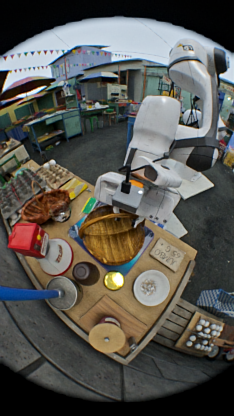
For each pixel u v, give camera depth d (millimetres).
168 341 459
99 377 79
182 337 438
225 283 736
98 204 527
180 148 209
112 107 5092
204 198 1421
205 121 158
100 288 325
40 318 187
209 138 157
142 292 311
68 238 427
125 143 2367
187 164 228
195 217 1226
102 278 345
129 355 170
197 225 1160
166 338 479
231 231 1092
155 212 263
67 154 2080
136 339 218
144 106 157
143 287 324
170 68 133
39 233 247
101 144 2325
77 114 2220
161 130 163
